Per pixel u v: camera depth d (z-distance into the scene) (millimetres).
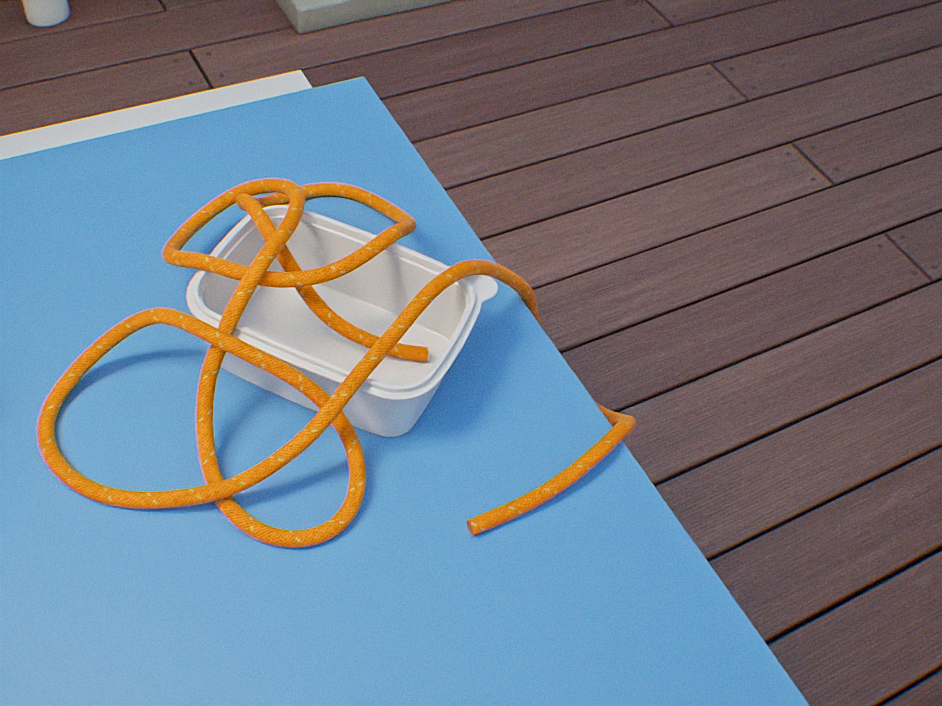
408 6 2230
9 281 779
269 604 645
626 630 660
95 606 632
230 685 612
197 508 680
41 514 665
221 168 877
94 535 660
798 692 647
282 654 626
